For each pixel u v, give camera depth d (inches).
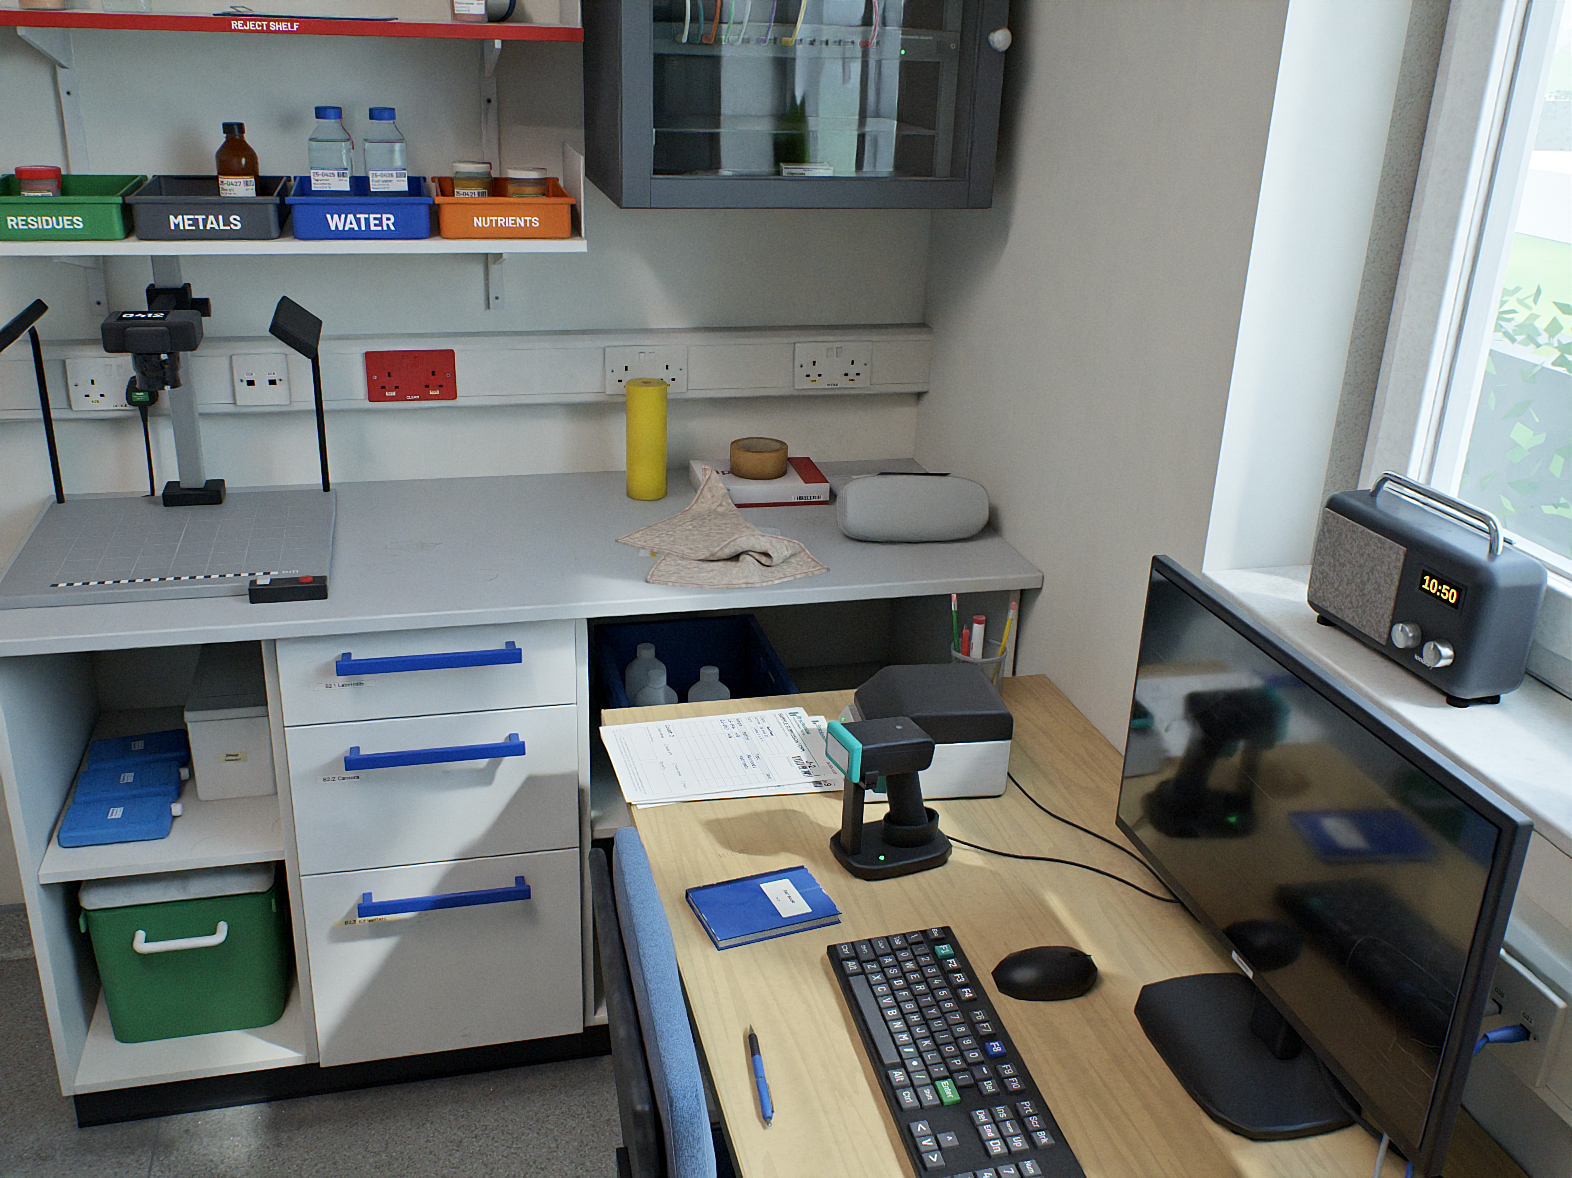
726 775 75.39
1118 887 67.31
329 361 94.82
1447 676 56.59
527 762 86.03
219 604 79.62
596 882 57.64
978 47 83.36
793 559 88.26
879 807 73.31
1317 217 64.90
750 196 83.20
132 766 91.88
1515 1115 51.97
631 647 105.00
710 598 83.31
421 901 85.97
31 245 79.31
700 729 80.02
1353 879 47.68
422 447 100.61
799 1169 50.39
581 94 94.53
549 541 90.49
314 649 80.22
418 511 94.88
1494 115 60.28
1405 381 65.59
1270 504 70.00
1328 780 48.68
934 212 102.61
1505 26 58.86
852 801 66.59
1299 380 67.82
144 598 79.52
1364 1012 47.55
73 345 91.08
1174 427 72.19
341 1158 89.59
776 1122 52.47
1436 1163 45.13
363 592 81.87
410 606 80.24
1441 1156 45.06
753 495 97.49
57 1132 90.83
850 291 103.95
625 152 80.60
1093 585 81.98
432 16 90.66
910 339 104.09
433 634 81.60
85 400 91.70
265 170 91.61
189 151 90.15
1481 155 60.79
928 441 106.71
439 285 96.83
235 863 85.37
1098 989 60.23
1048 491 87.02
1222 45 65.94
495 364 97.54
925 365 105.15
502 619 80.67
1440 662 56.08
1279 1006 52.55
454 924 88.95
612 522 94.14
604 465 104.30
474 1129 92.25
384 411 99.05
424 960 89.38
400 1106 93.93
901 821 68.21
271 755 90.49
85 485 96.07
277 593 79.86
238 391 93.77
